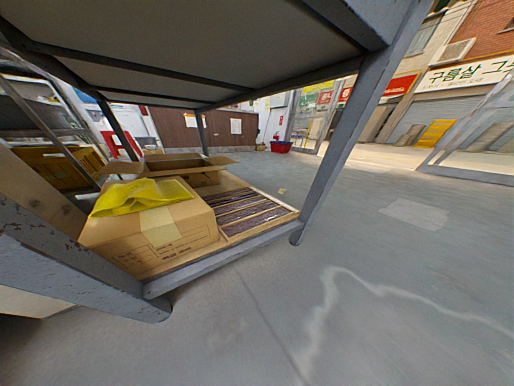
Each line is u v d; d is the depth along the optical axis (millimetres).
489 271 482
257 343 300
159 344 294
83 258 157
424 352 296
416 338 316
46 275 131
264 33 188
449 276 460
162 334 309
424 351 297
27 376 252
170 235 252
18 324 316
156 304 279
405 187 1241
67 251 142
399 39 182
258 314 348
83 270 151
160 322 328
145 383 249
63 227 277
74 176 558
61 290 149
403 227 698
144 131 3095
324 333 319
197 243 311
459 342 312
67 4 153
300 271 459
